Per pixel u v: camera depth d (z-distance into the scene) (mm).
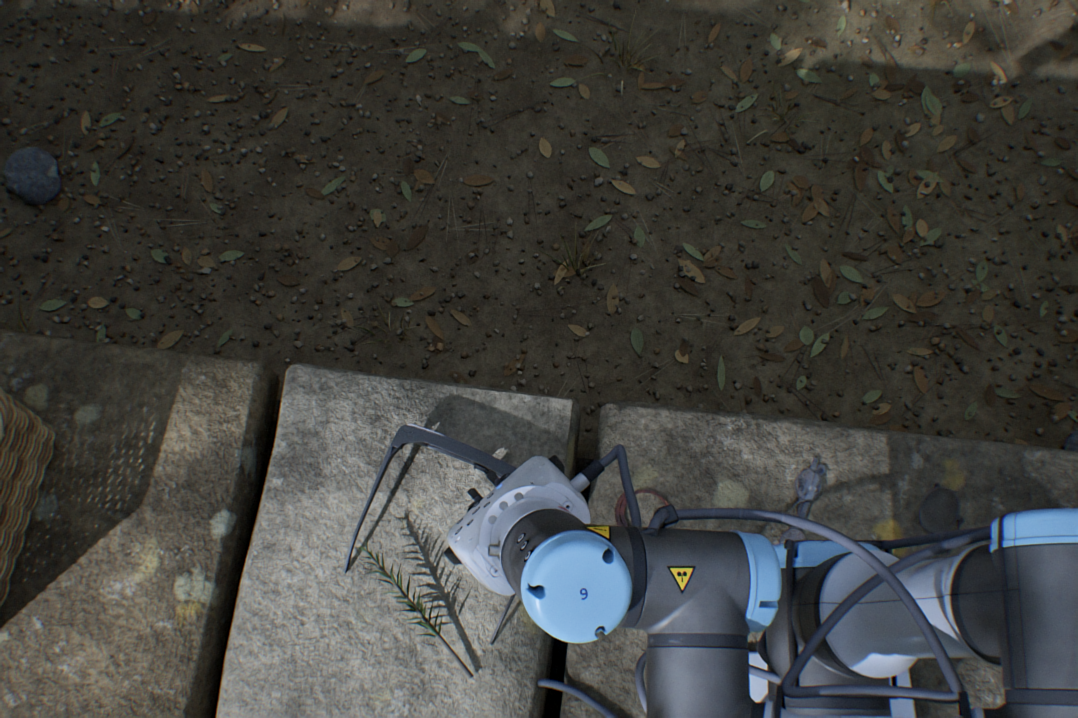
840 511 1067
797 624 842
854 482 1072
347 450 1127
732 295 1876
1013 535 658
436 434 1084
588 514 820
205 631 1097
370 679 1066
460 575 1084
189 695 1080
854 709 825
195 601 1101
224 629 1135
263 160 2022
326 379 1148
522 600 691
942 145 1916
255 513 1178
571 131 1983
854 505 1067
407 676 1064
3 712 1091
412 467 1116
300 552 1104
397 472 1116
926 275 1861
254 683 1075
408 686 1062
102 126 2075
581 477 835
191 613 1099
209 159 2040
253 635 1087
